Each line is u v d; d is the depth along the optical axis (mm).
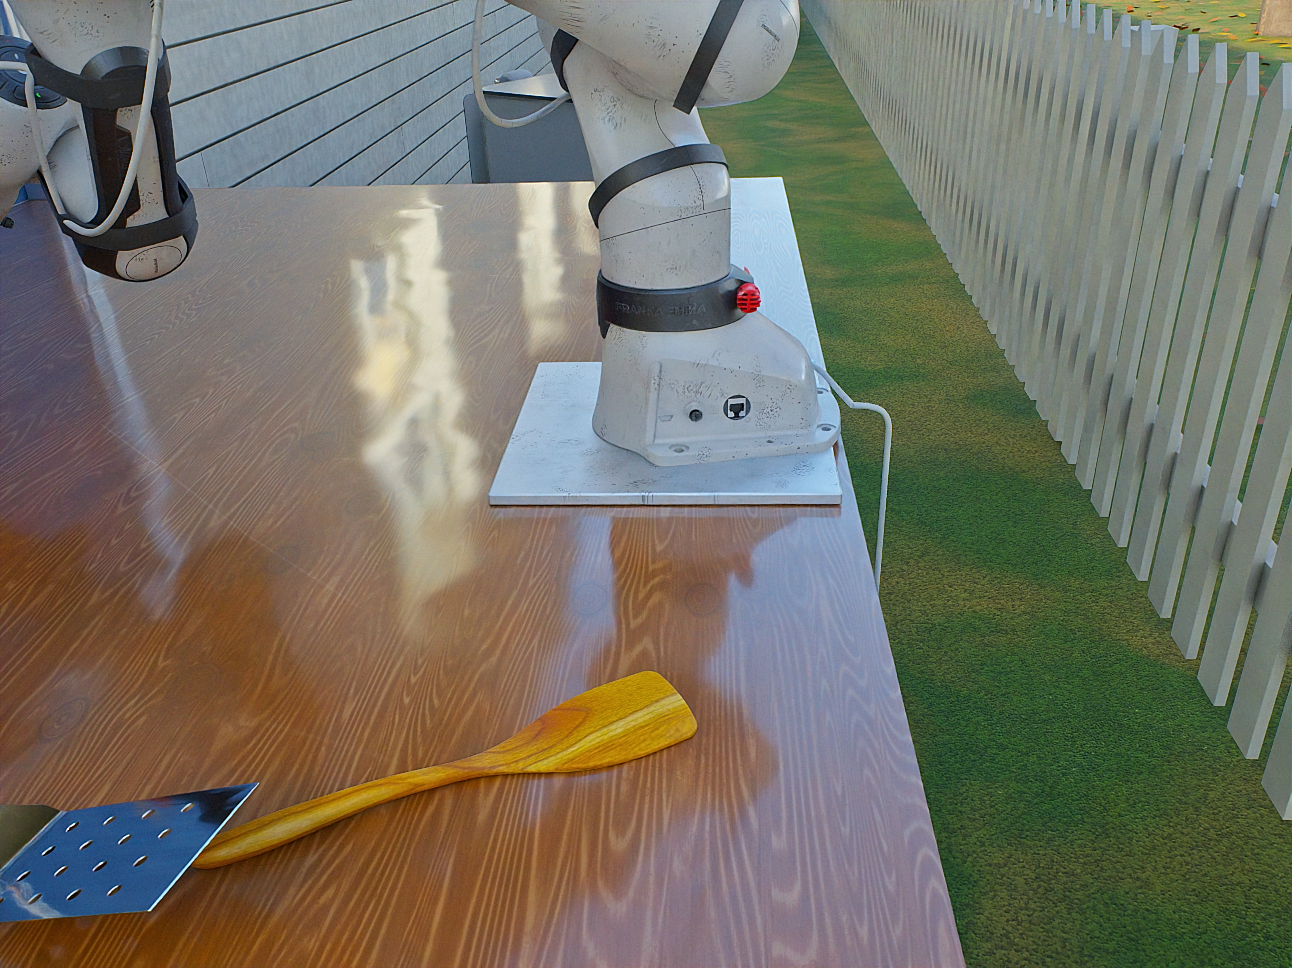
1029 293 3041
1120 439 2358
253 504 893
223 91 2722
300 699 669
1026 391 3063
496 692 667
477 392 1084
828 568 777
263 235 1643
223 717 657
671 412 909
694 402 904
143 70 792
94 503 904
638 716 637
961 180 4013
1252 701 1744
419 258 1509
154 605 767
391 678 684
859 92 7227
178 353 1209
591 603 749
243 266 1501
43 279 1473
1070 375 2706
